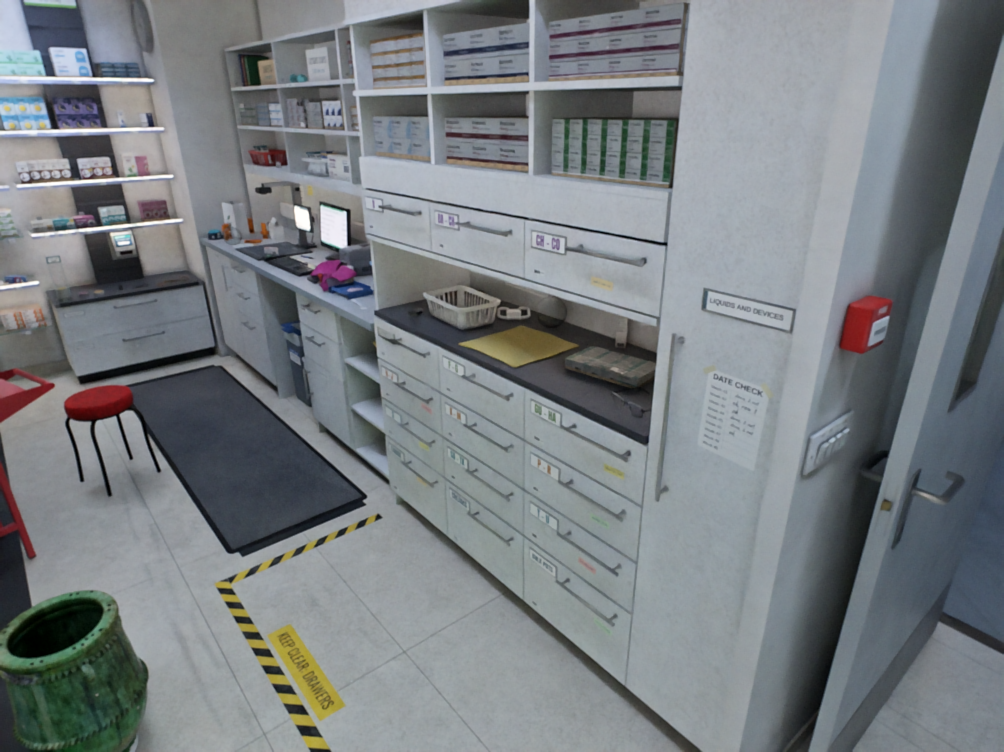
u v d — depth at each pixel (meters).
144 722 1.987
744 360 1.344
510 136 1.802
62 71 3.978
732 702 1.516
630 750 1.890
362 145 2.405
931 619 2.143
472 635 2.304
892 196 1.113
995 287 1.370
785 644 1.517
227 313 4.561
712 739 1.728
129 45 4.328
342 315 2.923
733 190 1.262
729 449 1.433
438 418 2.459
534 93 1.646
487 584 2.548
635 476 1.693
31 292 4.400
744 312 1.310
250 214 4.694
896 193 1.120
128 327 4.451
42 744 1.661
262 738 1.934
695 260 1.373
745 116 1.204
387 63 2.181
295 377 4.089
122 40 4.296
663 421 1.513
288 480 3.256
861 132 0.982
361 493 3.148
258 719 1.994
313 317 3.280
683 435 1.527
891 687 2.005
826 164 1.034
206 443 3.620
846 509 1.499
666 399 1.488
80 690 1.663
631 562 1.797
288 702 2.049
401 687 2.100
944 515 1.709
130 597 2.495
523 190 1.741
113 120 4.399
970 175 1.068
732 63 1.197
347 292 3.084
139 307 4.457
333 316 3.072
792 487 1.238
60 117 4.079
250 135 4.493
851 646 1.476
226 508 3.033
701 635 1.657
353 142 3.272
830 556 1.532
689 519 1.583
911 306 1.353
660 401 1.556
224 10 4.194
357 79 2.312
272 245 4.190
